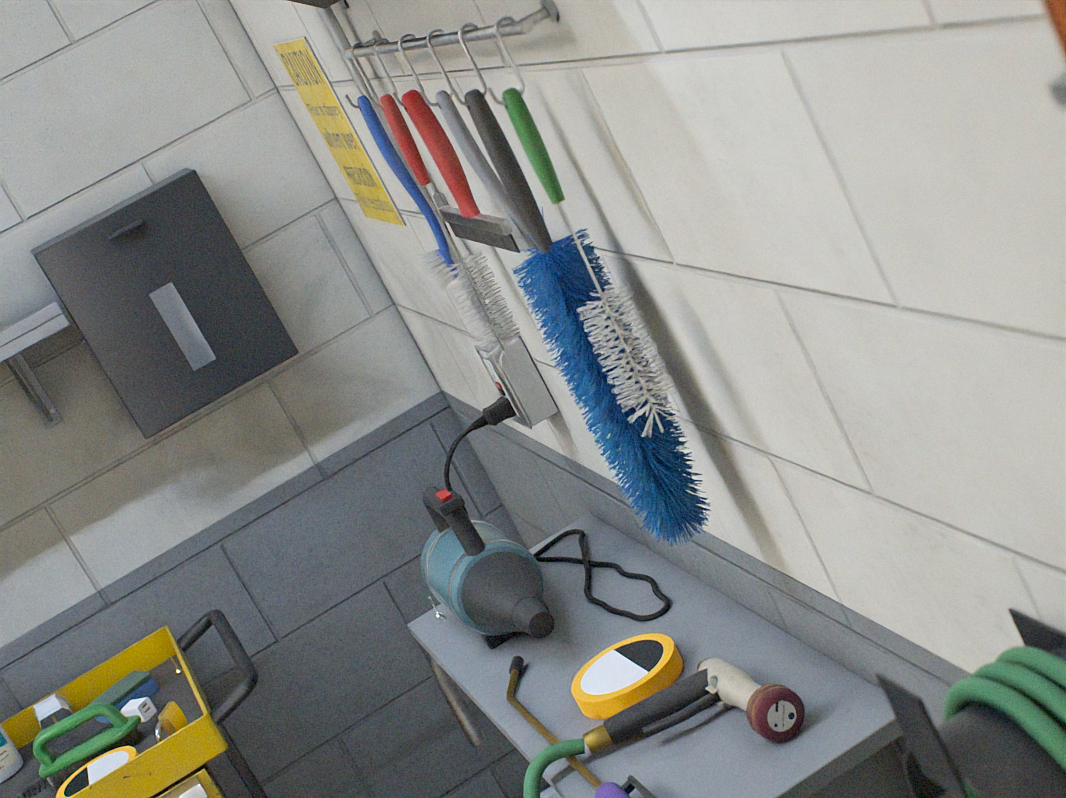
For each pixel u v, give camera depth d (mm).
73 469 2952
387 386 3095
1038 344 1113
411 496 3135
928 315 1229
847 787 1831
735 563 2014
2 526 2931
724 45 1289
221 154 2953
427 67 2049
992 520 1320
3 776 2840
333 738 3154
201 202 2844
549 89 1698
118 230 2807
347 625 3132
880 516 1523
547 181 1613
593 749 1907
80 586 2983
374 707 3169
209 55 2925
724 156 1400
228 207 2969
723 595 2129
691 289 1643
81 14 2857
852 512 1580
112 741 2694
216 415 3011
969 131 1048
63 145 2876
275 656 3101
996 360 1175
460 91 1980
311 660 3121
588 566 2369
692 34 1329
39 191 2875
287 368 3037
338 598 3121
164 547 3016
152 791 2546
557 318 1765
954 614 1494
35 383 2911
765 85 1263
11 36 2830
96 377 2943
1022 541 1293
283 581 3086
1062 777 1225
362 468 3101
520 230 1861
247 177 2972
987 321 1156
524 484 2904
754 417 1680
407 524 3140
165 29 2899
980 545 1365
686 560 2209
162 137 2921
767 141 1312
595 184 1728
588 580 2334
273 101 2967
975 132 1043
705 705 1868
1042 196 1015
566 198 1839
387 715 3179
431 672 3193
